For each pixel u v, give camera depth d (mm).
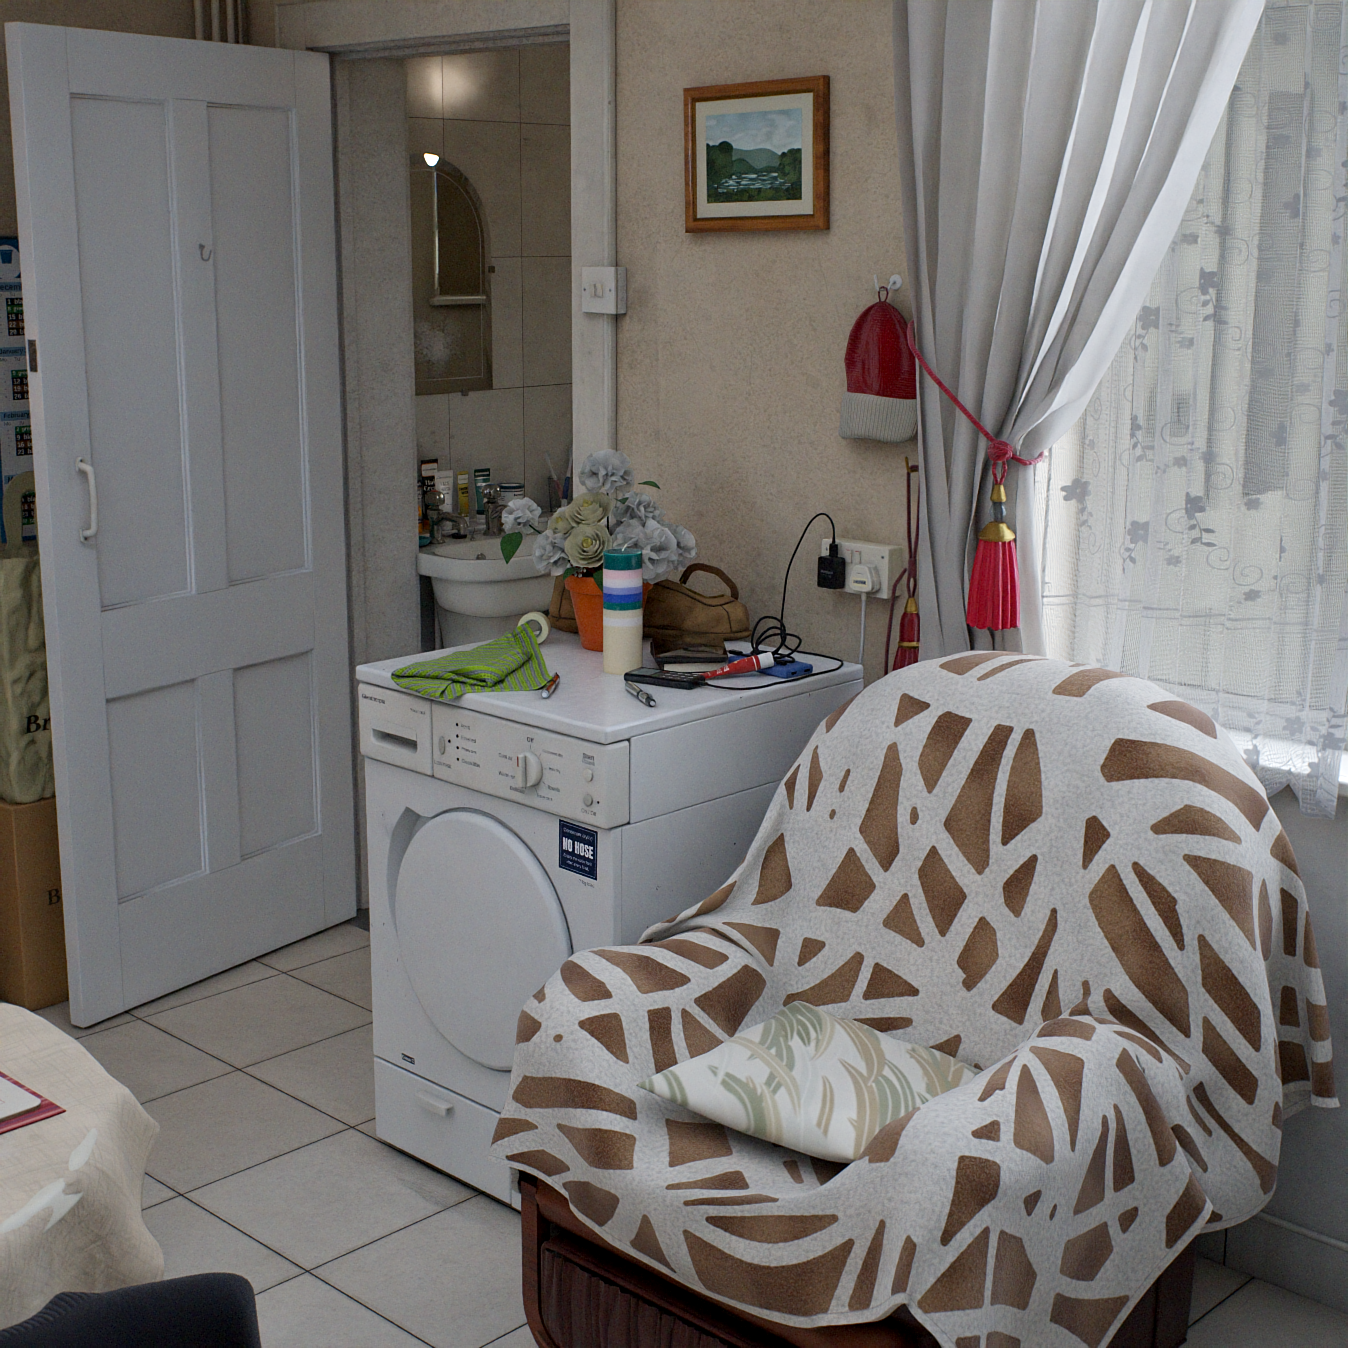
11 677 3942
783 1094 2525
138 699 4007
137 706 4008
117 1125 1880
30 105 3599
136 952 4073
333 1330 2918
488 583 4602
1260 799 2697
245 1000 4148
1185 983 2576
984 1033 2719
